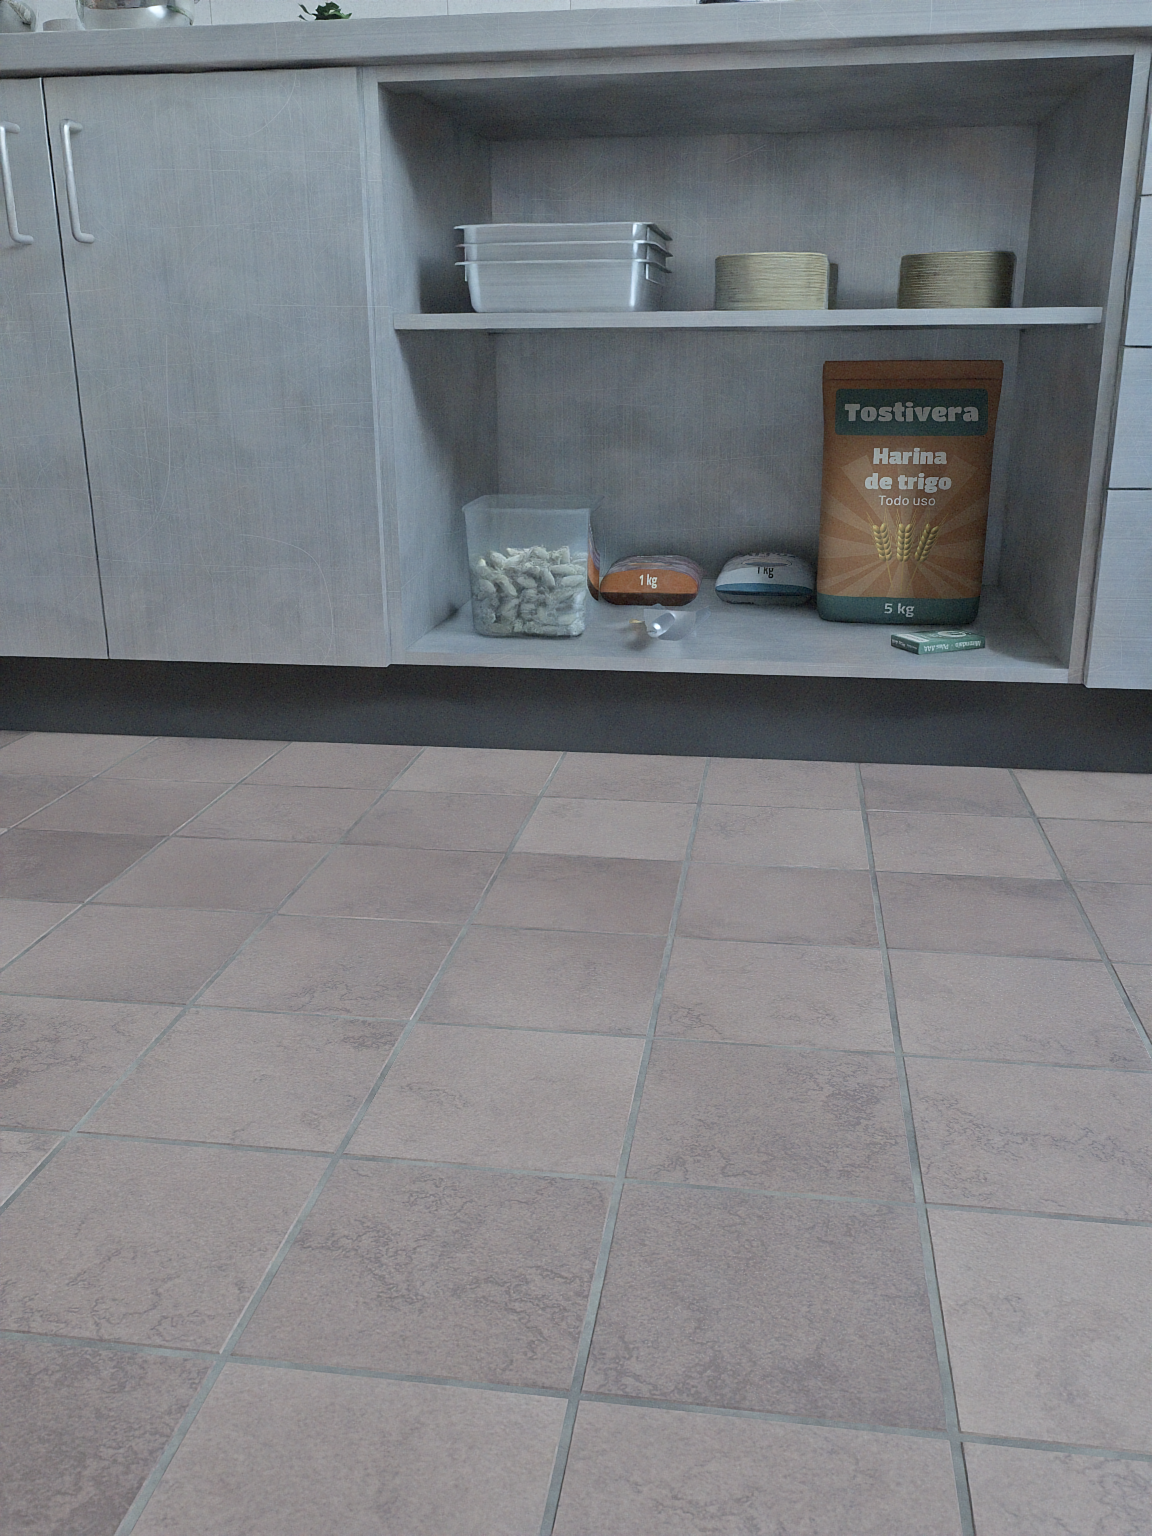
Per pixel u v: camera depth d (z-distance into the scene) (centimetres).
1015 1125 98.0
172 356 173.4
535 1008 115.7
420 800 168.9
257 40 157.7
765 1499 66.4
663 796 169.8
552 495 237.2
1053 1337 77.1
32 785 175.6
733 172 217.2
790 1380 74.0
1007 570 220.6
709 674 182.5
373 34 155.6
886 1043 109.6
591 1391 73.4
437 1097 102.1
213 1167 93.6
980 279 171.2
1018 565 210.3
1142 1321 78.3
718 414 228.8
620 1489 67.1
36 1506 66.3
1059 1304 79.8
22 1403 72.8
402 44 155.4
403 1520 65.4
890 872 145.3
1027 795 169.4
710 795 170.1
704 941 128.5
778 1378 74.2
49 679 197.5
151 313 172.1
